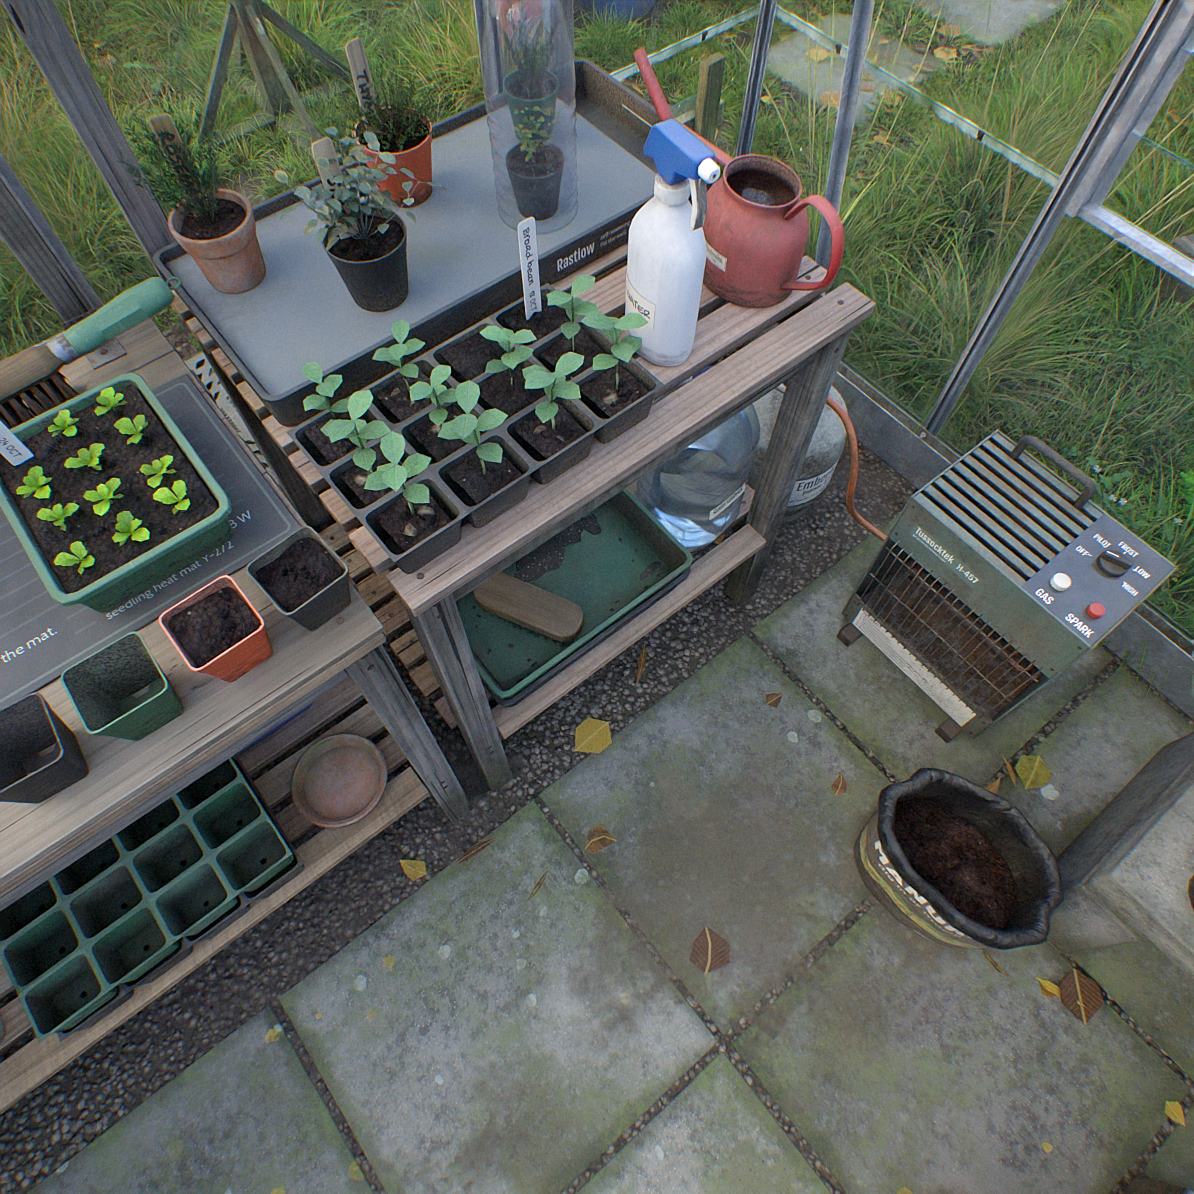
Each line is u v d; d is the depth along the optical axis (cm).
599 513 138.8
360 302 91.7
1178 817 96.2
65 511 77.5
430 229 99.3
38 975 103.9
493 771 137.8
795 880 140.1
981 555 120.4
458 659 97.4
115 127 85.9
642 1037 129.1
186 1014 130.7
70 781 70.7
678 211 79.2
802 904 138.4
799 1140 123.0
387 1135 123.0
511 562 91.2
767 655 160.0
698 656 159.9
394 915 137.5
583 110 116.3
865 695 155.9
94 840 77.0
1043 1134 123.2
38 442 83.0
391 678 89.8
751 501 144.7
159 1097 125.3
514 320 92.0
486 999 131.6
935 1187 120.1
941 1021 130.2
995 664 155.2
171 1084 126.1
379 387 87.1
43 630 78.1
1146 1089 125.9
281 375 88.4
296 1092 125.6
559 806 146.0
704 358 95.0
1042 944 135.5
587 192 102.5
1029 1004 131.4
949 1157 121.8
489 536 83.6
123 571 74.8
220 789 110.7
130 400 85.5
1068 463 122.1
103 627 78.3
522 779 148.5
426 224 99.7
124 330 88.0
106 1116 124.3
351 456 82.1
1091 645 113.7
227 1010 131.0
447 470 82.3
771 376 94.7
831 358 105.2
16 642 77.5
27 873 69.7
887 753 150.6
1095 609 115.0
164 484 80.2
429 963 134.1
